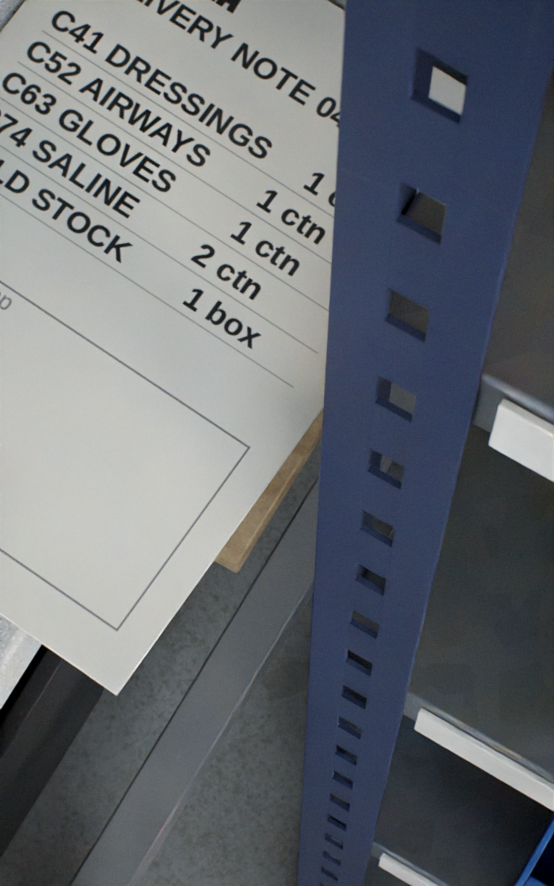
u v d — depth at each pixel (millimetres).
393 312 506
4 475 704
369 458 582
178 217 728
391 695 785
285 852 1570
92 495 702
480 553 802
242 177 732
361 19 385
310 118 738
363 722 845
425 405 526
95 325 718
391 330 498
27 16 749
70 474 704
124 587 693
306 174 732
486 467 811
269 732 1594
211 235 726
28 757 1429
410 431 547
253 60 744
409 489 584
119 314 719
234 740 1593
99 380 713
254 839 1573
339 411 562
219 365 714
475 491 808
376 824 1009
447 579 799
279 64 744
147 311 719
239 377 713
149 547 697
